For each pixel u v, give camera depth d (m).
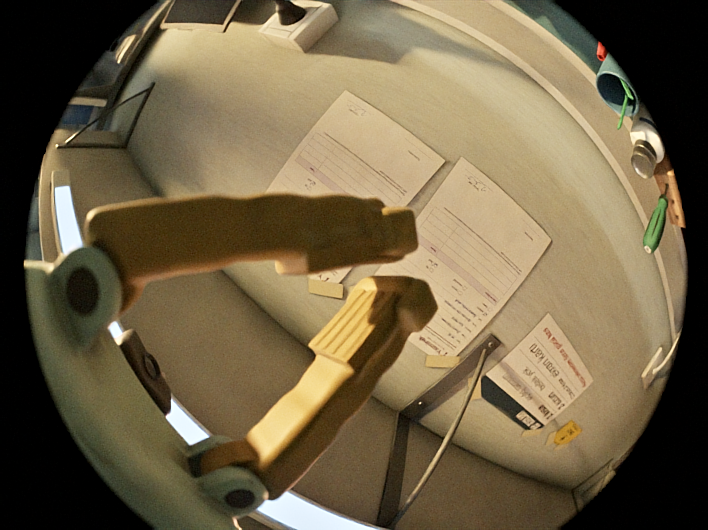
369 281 0.095
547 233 0.230
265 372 0.250
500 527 0.163
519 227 0.237
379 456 0.234
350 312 0.086
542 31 0.129
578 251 0.221
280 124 0.273
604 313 0.221
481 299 0.264
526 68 0.174
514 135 0.215
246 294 0.336
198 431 0.126
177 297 0.239
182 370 0.179
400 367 0.307
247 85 0.269
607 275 0.212
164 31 0.269
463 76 0.211
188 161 0.317
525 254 0.241
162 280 0.238
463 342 0.280
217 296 0.291
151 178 0.347
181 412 0.128
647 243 0.116
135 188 0.307
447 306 0.275
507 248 0.245
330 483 0.172
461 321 0.275
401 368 0.307
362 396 0.072
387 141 0.251
